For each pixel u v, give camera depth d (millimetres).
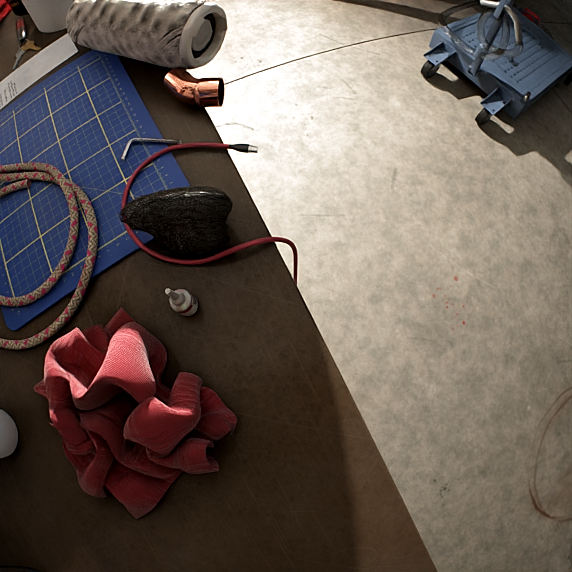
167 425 230
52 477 266
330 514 260
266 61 1524
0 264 309
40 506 258
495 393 1177
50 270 306
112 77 360
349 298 1265
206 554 252
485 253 1297
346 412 279
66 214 319
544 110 1475
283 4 1639
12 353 292
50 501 260
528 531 1037
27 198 325
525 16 1444
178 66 329
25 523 252
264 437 276
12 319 296
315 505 262
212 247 294
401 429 1160
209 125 341
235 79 1499
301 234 1321
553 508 1051
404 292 1267
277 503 263
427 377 1198
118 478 256
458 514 1078
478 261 1290
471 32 1374
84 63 370
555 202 1349
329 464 270
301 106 1455
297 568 249
